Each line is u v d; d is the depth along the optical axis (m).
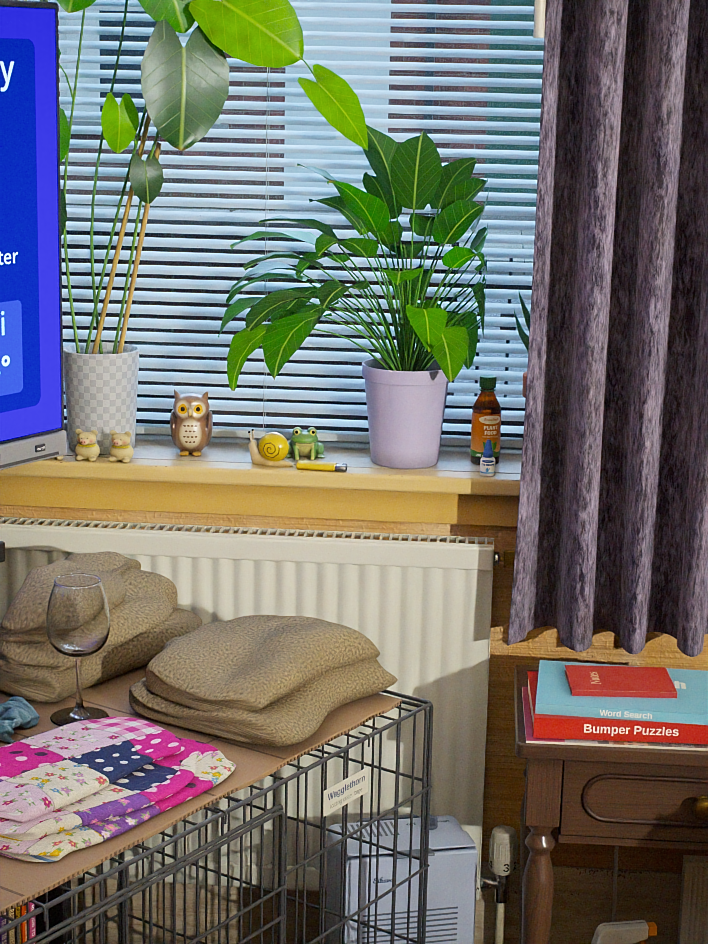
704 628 2.686
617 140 2.524
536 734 2.497
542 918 2.574
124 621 2.453
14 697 2.319
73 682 2.389
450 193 2.671
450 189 2.826
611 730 2.491
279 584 2.796
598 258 2.537
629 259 2.634
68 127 2.772
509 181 2.840
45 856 1.911
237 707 2.245
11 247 2.559
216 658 2.335
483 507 2.804
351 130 2.730
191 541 2.791
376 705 2.395
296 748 2.240
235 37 2.691
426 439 2.808
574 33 2.582
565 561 2.683
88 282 2.926
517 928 2.956
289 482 2.787
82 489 2.851
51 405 2.677
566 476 2.701
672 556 2.729
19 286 2.584
